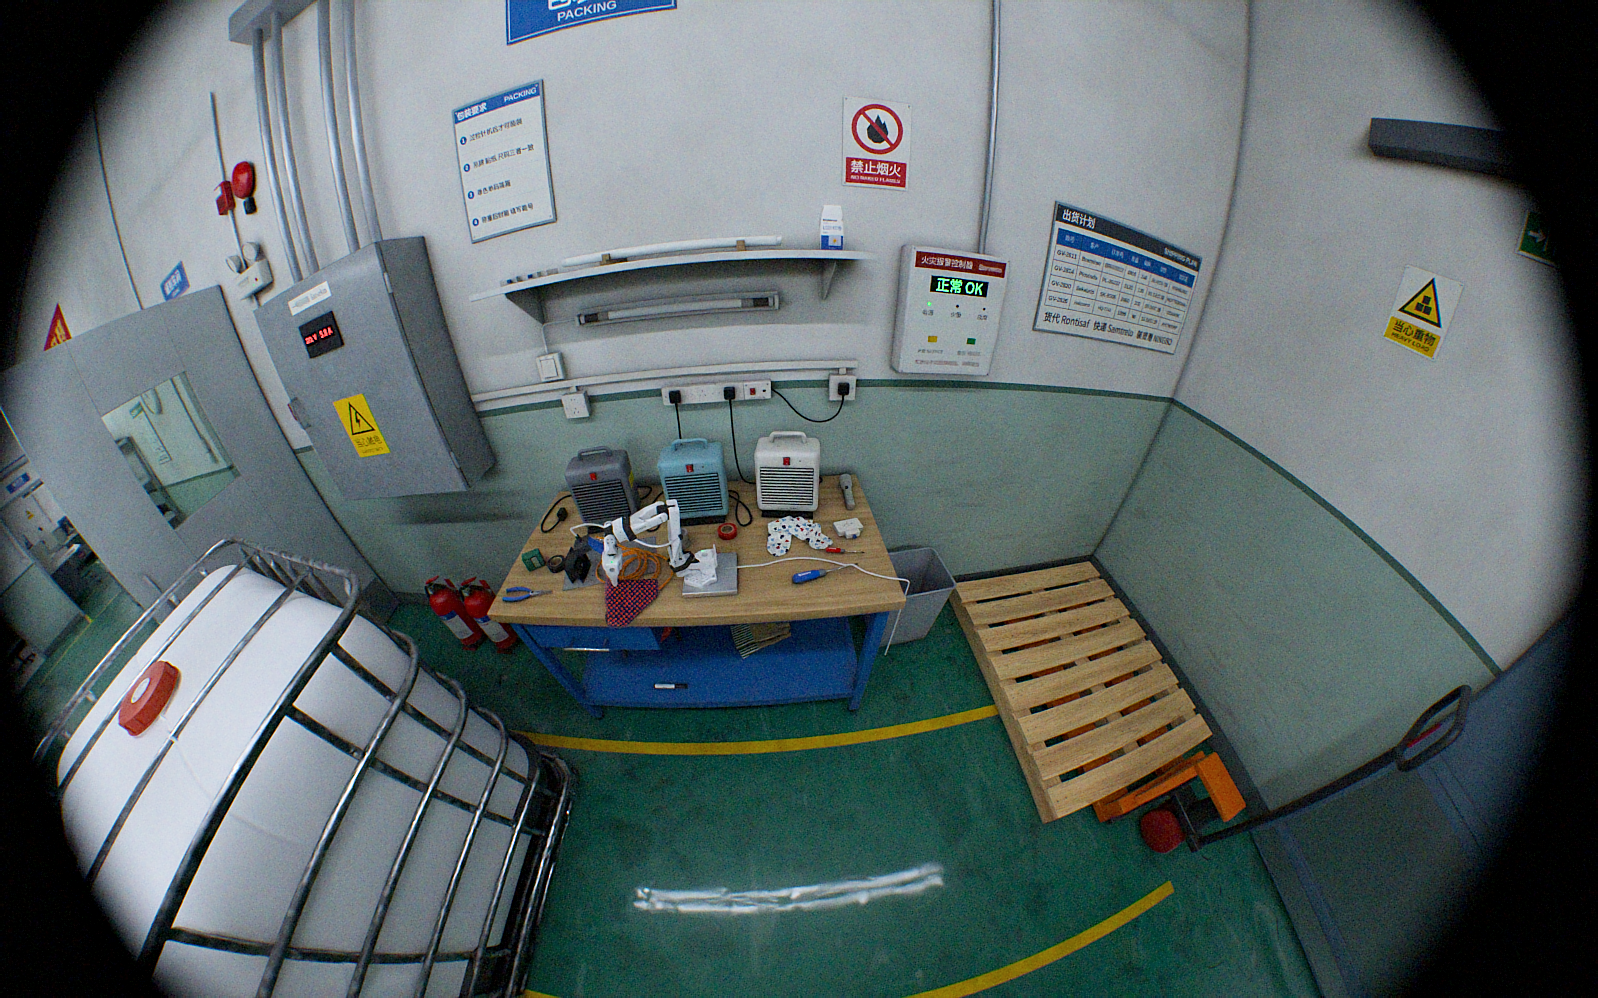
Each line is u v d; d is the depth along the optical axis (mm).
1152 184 811
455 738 641
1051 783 1033
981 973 600
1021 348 1211
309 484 1172
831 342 1170
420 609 1752
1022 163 829
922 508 1624
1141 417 1422
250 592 459
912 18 576
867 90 718
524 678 1505
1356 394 500
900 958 686
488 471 1314
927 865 935
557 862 890
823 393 1275
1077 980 492
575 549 831
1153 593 1521
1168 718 1098
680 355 1151
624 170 801
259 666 317
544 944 642
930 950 694
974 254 939
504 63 534
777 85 703
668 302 1021
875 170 859
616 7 503
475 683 1438
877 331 1158
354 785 353
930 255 940
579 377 1150
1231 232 836
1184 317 1112
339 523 1365
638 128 736
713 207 898
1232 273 897
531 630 976
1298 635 720
